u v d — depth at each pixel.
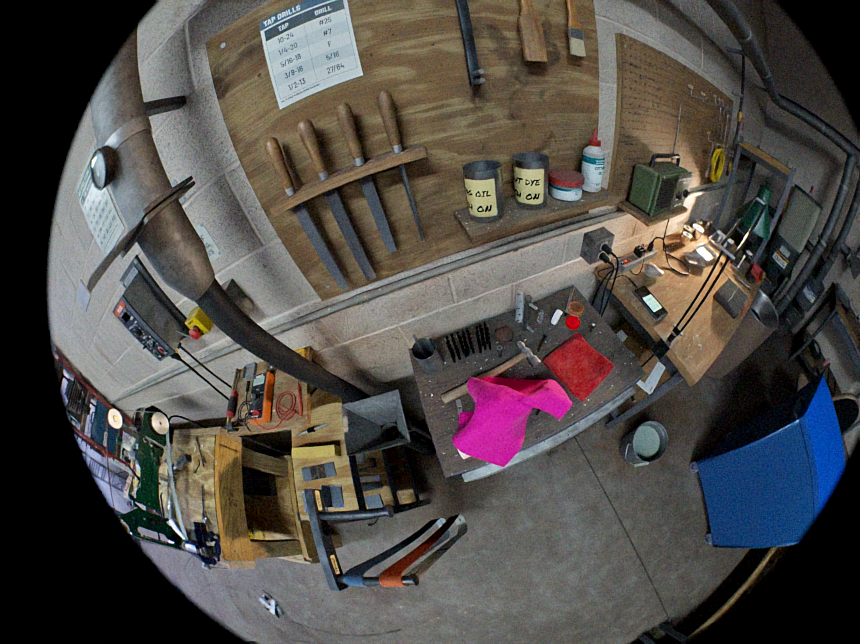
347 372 0.817
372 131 0.359
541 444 0.574
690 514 0.531
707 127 0.558
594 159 0.468
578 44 0.298
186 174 0.225
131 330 0.190
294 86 0.243
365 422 0.715
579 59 0.347
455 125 0.403
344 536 0.792
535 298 0.903
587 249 0.769
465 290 0.742
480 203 0.442
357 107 0.319
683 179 0.536
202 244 0.220
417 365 0.752
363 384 0.906
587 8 0.245
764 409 0.698
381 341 0.764
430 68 0.312
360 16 0.199
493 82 0.360
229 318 0.278
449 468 0.513
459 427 0.579
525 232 0.671
